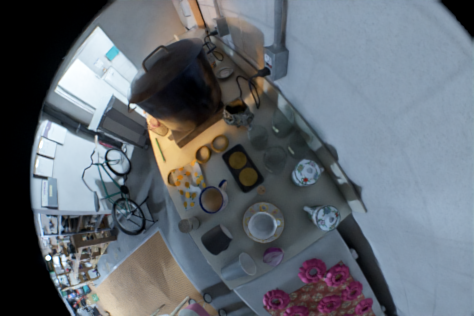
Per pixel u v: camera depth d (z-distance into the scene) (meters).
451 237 0.112
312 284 0.489
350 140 0.317
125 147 1.434
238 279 0.464
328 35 0.155
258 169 0.520
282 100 0.477
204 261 1.282
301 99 0.392
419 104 0.111
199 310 0.933
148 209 1.323
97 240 0.841
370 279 0.739
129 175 1.392
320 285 0.488
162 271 1.231
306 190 0.512
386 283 0.497
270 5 0.164
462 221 0.085
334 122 0.331
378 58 0.121
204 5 0.299
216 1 0.219
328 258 0.506
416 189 0.189
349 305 0.467
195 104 0.357
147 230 1.293
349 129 0.296
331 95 0.274
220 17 0.307
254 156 0.526
